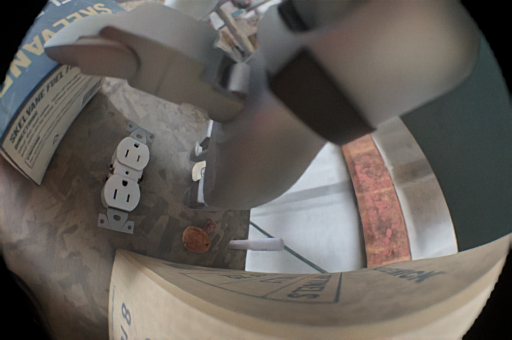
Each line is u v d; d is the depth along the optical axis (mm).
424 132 160
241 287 64
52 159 56
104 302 61
